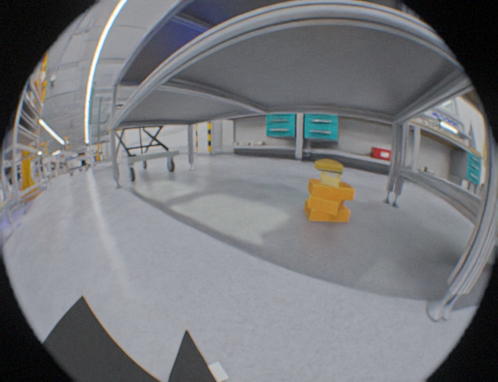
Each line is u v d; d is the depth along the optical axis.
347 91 0.428
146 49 0.422
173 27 0.319
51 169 4.541
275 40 0.212
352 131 2.199
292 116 2.069
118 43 1.781
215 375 0.101
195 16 0.280
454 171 0.901
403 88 0.221
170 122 1.156
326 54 0.230
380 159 1.758
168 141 5.233
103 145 11.696
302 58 0.277
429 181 0.266
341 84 0.383
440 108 0.831
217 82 0.474
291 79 0.431
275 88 0.541
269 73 0.399
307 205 0.550
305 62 0.296
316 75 0.364
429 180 0.266
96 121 2.349
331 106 0.682
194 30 0.383
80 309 0.111
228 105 0.845
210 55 0.276
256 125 3.200
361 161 2.272
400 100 0.306
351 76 0.303
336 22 0.089
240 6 0.249
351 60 0.219
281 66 0.342
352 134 2.217
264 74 0.410
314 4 0.072
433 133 0.970
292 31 0.170
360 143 2.185
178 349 0.129
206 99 0.687
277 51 0.260
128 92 6.194
